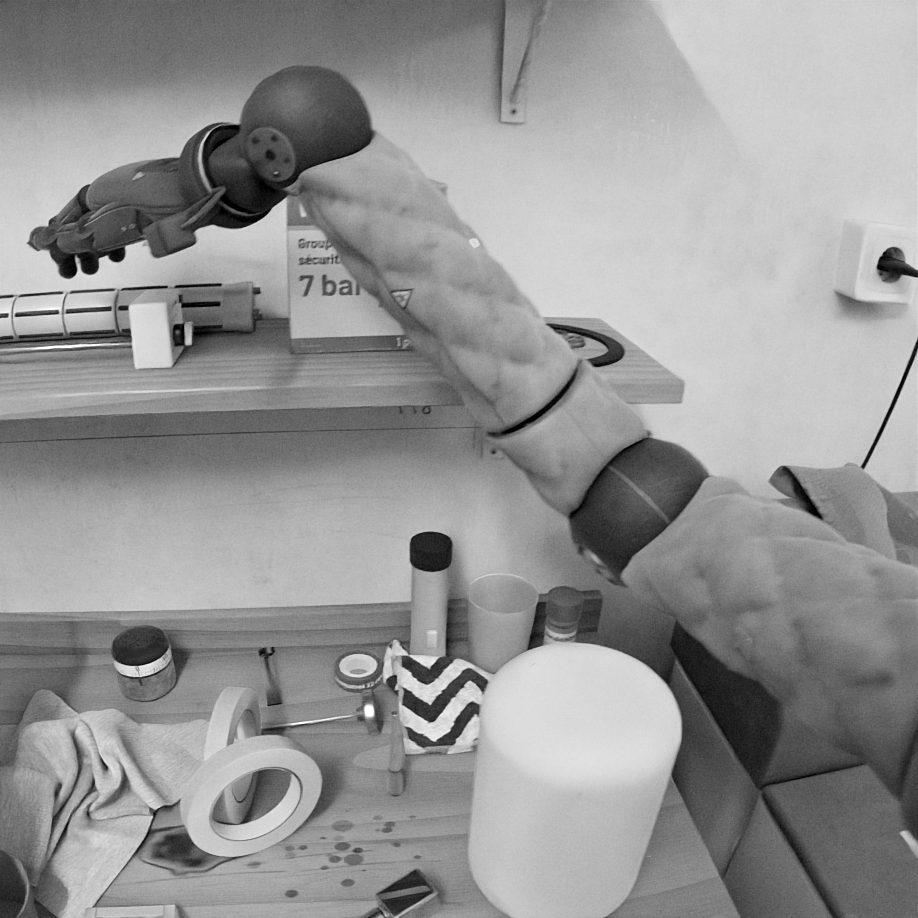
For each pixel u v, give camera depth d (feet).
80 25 1.769
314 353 1.886
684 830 1.989
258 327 2.115
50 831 1.787
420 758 2.243
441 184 1.761
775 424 2.646
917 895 1.629
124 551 2.494
